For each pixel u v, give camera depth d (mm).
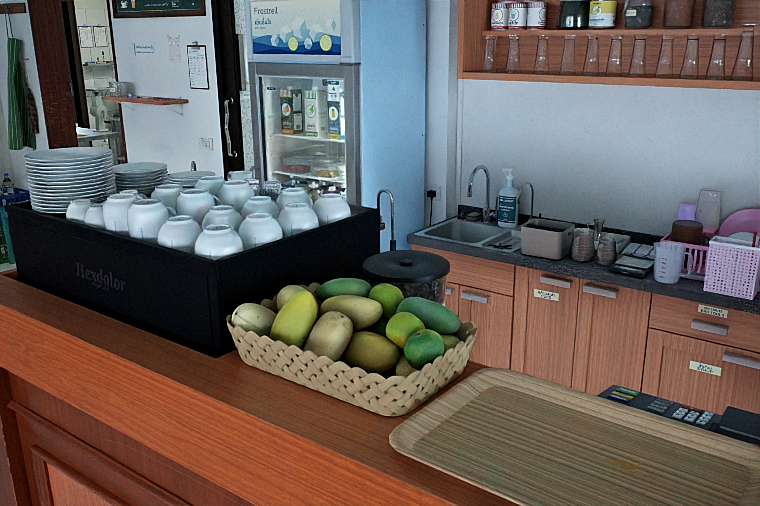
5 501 1805
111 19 4439
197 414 1168
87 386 1378
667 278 2461
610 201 2883
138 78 4419
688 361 2446
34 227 1620
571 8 2660
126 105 4564
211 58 3974
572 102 2879
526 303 2769
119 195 1505
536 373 2828
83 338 1355
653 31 2496
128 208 1430
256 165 3165
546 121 2966
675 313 2424
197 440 1188
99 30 8486
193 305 1319
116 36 4451
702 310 2367
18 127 5224
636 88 2714
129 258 1412
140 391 1261
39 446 1681
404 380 1031
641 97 2711
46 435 1642
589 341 2646
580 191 2950
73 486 1634
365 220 1586
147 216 1405
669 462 949
